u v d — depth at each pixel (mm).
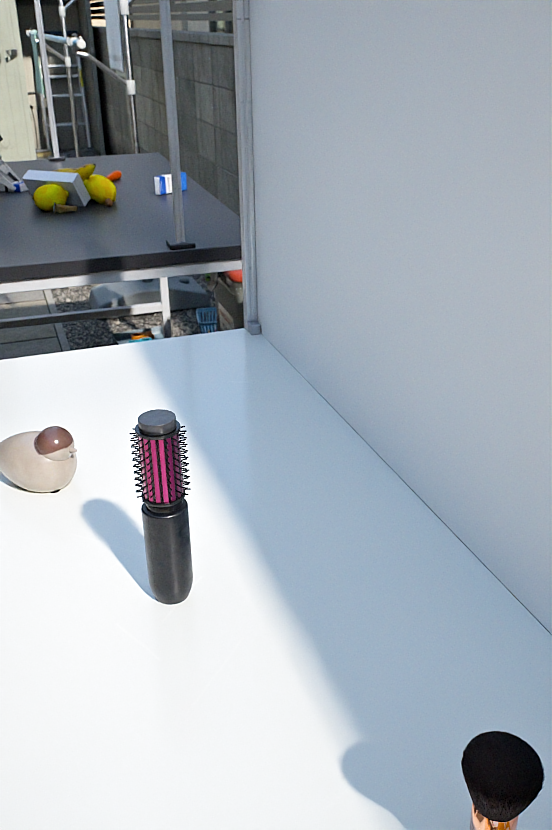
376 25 868
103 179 2421
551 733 637
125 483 987
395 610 770
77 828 568
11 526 907
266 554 853
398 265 906
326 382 1174
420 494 943
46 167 3072
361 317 1023
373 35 878
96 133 8258
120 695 679
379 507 930
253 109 1291
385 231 923
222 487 975
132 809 581
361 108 932
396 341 940
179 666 708
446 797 586
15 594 800
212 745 631
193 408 1171
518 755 471
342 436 1087
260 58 1224
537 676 691
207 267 2011
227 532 890
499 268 724
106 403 1191
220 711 662
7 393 1228
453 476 862
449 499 879
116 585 810
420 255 855
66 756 624
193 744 632
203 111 4614
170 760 619
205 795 591
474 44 707
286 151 1181
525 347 706
